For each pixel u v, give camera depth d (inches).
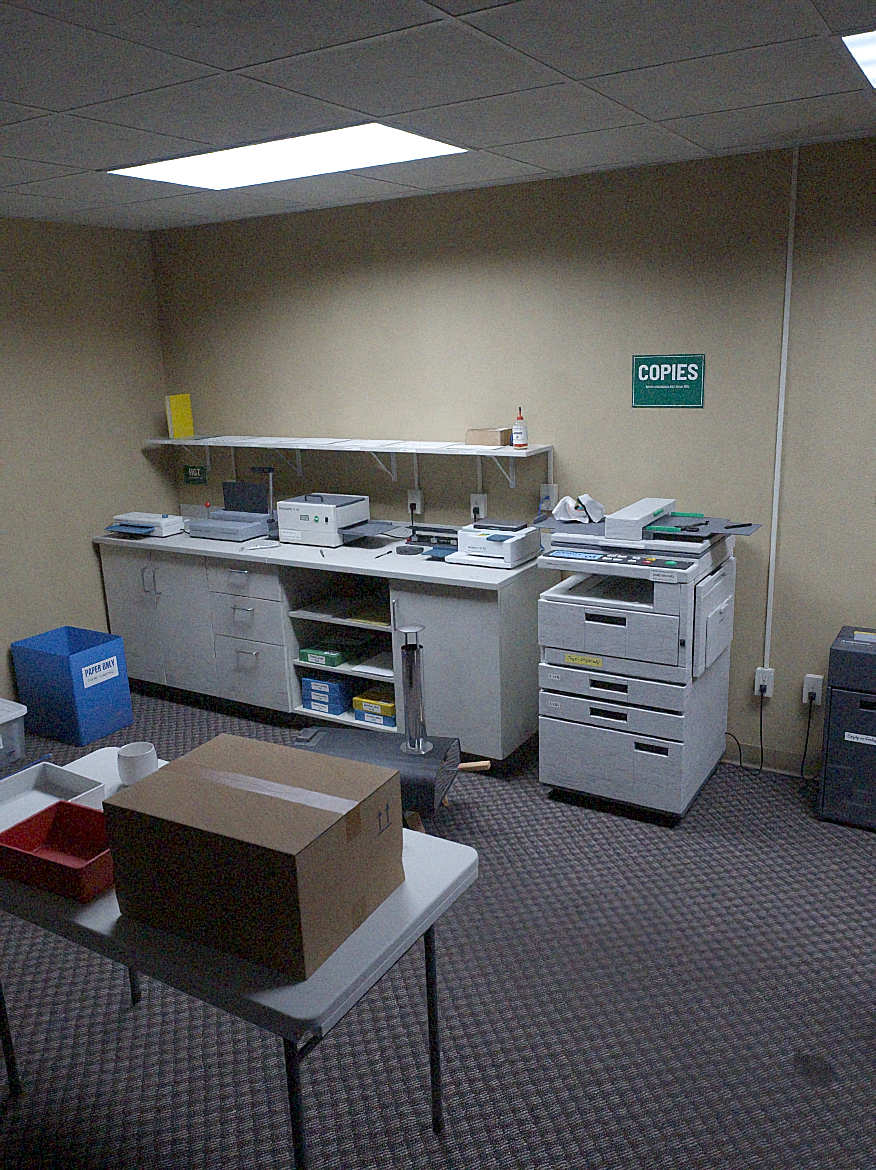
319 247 176.16
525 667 157.21
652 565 129.26
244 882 64.59
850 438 136.35
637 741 136.54
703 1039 96.83
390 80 90.26
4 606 177.65
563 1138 85.57
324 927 65.58
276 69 85.24
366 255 171.26
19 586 179.95
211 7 68.99
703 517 142.65
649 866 128.44
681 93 99.55
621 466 155.62
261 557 168.65
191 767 74.92
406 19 73.23
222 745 78.96
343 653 171.48
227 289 190.19
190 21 71.78
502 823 141.24
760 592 148.67
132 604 192.14
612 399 153.62
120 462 197.45
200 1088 92.94
